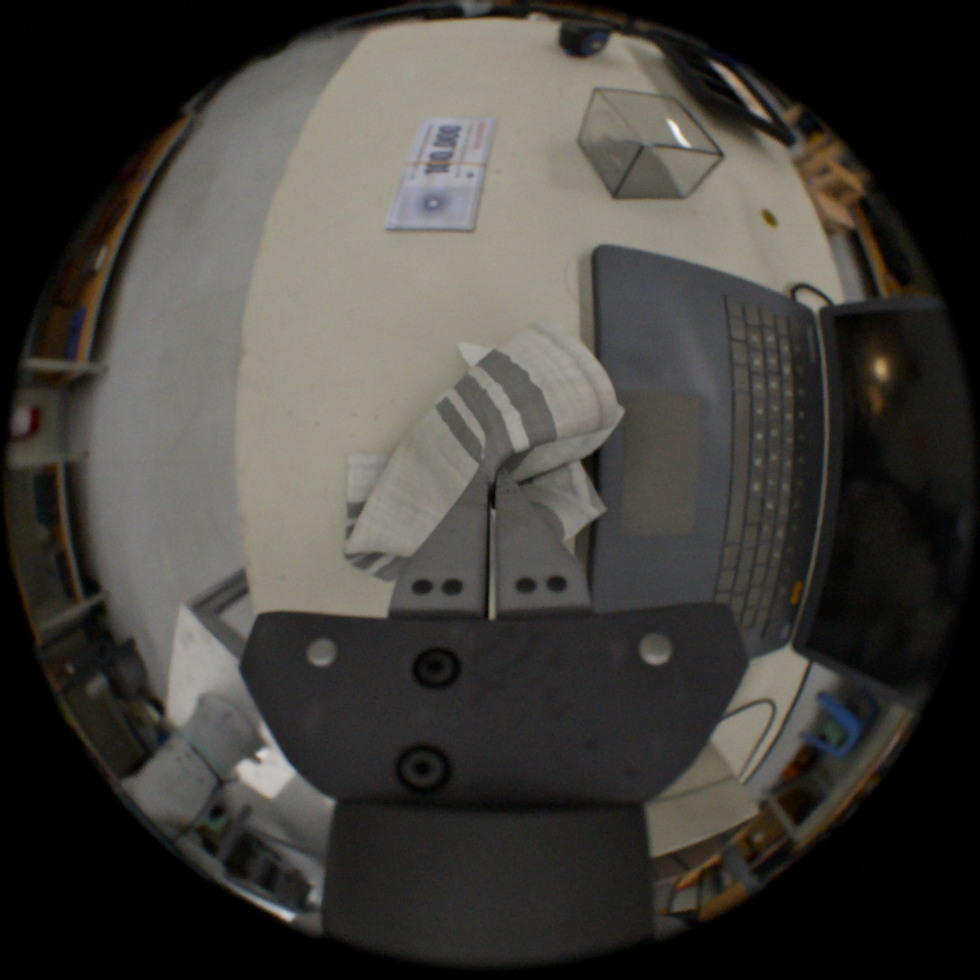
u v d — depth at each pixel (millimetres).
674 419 223
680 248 224
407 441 200
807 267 222
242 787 1198
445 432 171
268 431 238
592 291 224
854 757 846
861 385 177
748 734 284
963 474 70
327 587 252
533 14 516
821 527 230
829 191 671
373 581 252
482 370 169
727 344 217
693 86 153
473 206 216
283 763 460
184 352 930
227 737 390
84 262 553
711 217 219
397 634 59
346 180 213
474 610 72
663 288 213
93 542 1011
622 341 218
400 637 59
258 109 754
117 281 852
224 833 1078
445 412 178
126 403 940
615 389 221
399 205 215
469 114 205
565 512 186
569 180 217
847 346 184
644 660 52
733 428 224
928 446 111
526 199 219
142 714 1005
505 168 215
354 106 197
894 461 150
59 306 551
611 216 221
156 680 1104
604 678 50
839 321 186
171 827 140
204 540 1011
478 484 122
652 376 220
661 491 229
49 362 477
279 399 235
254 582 252
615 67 187
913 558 124
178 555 1018
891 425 150
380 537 206
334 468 242
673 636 55
